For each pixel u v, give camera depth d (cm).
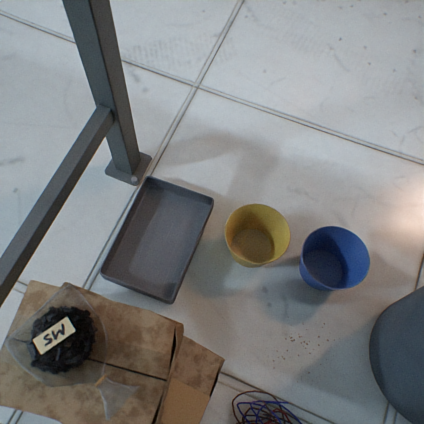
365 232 65.5
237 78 76.5
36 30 79.9
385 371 53.1
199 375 46.1
